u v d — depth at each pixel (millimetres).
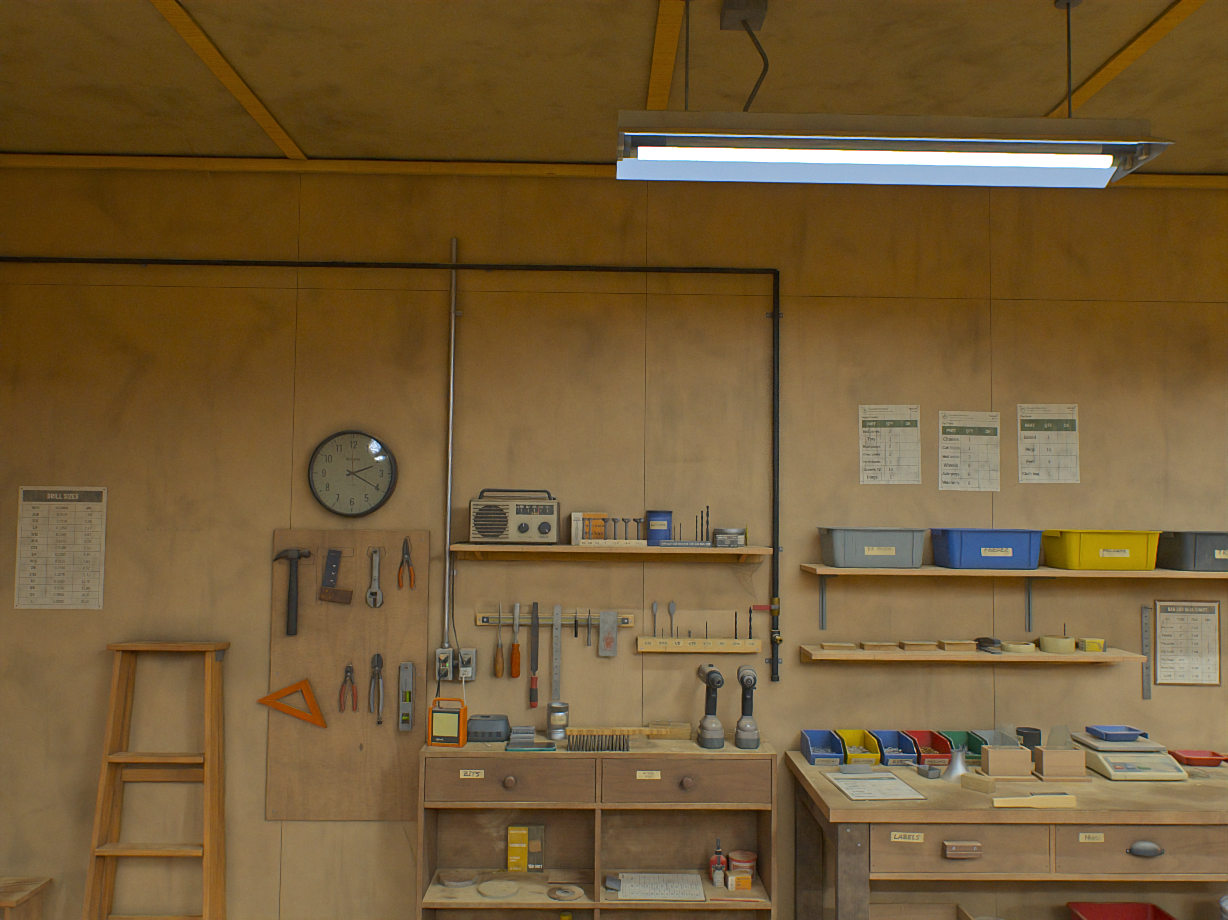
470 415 3420
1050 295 3483
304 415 3408
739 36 2523
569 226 3462
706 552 3210
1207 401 3473
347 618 3361
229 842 3327
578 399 3430
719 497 3422
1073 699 3408
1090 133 2246
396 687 3352
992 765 3038
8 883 3164
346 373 3419
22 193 3430
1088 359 3473
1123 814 2746
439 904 3046
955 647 3288
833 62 2664
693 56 2637
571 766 3076
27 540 3365
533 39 2551
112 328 3411
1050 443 3453
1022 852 2764
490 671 3374
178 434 3396
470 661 3310
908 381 3456
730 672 3390
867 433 3442
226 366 3412
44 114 3083
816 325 3460
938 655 3207
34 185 3432
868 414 3446
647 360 3442
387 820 3329
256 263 3393
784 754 3379
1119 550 3203
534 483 3411
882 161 2319
